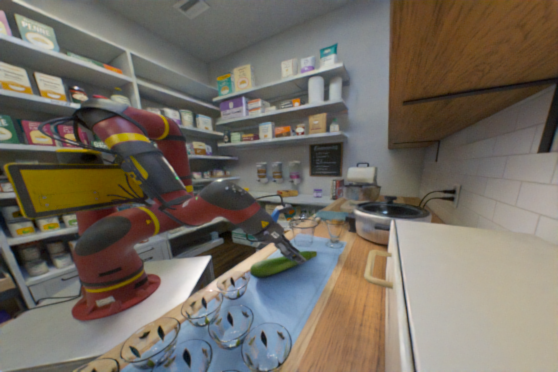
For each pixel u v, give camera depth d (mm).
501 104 440
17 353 401
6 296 1160
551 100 331
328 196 1878
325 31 1582
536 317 145
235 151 2364
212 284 418
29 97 976
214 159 2465
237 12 1529
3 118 935
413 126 670
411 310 154
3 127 937
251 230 411
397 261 236
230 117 1961
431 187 1137
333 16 1530
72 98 1156
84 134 1298
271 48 1839
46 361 383
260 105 1755
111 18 1477
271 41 1823
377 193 1002
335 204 1288
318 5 1475
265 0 1424
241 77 1783
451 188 792
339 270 466
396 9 168
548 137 324
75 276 1156
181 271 713
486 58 248
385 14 1372
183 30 1717
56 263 1139
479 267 217
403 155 1518
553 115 318
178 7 1463
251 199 409
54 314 509
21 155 1166
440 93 367
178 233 1757
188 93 2068
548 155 327
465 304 160
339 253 552
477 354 118
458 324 140
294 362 247
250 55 1963
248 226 404
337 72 1432
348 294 378
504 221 428
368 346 268
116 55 1365
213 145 2433
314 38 1635
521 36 207
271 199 1818
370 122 1577
